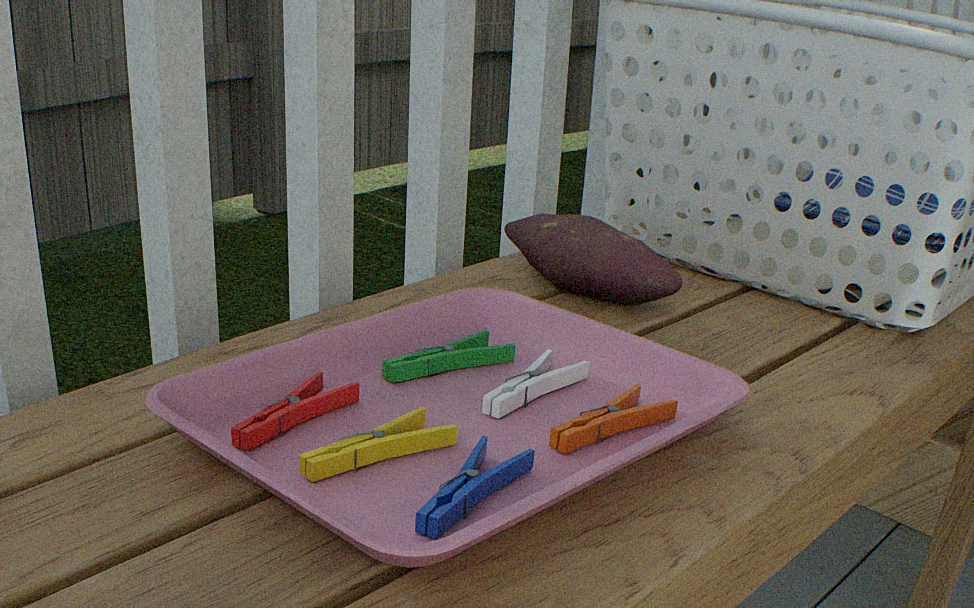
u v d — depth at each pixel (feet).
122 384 1.815
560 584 1.275
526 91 2.465
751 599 3.777
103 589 1.280
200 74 1.790
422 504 1.425
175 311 1.991
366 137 9.184
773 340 1.988
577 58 10.669
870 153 1.857
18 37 6.651
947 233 1.834
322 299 2.242
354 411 1.680
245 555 1.341
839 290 2.051
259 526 1.401
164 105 1.770
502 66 9.951
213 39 7.681
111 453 1.619
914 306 2.187
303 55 1.968
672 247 2.331
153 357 2.126
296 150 2.099
